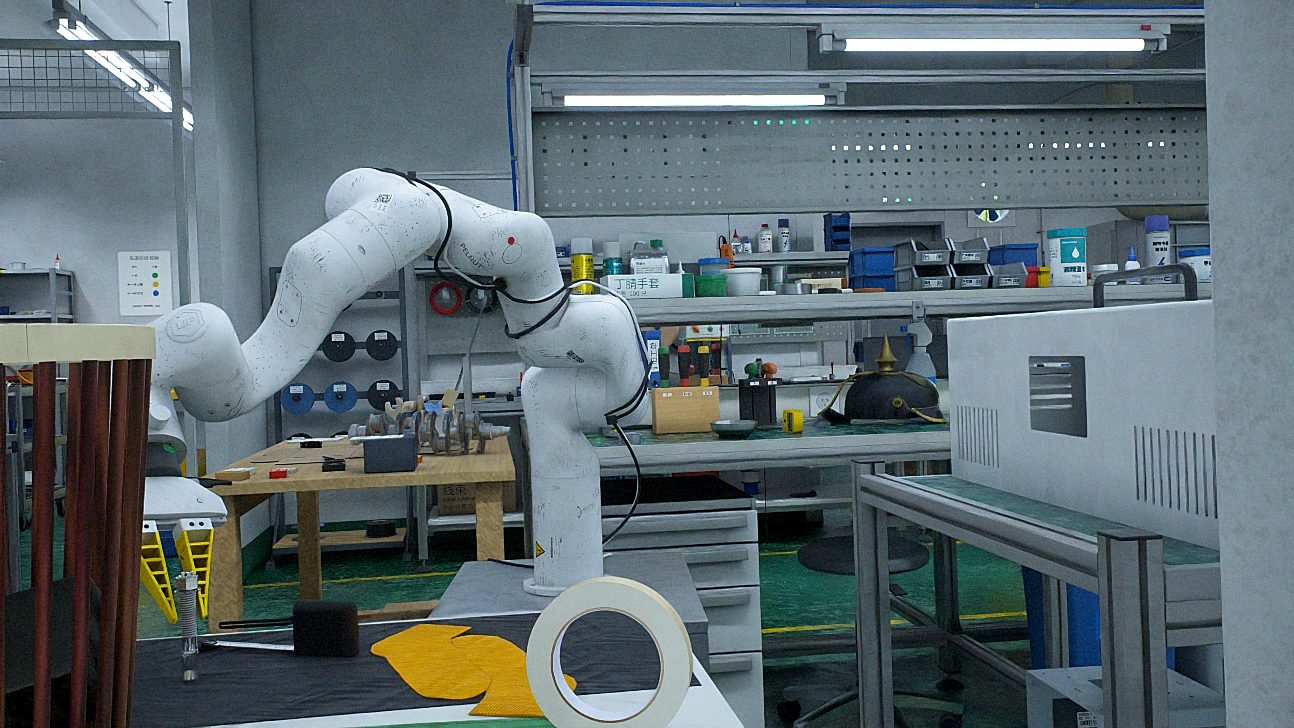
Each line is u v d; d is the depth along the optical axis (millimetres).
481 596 1522
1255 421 416
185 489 1058
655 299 2901
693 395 2834
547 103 3438
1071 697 1078
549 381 1521
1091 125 3407
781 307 2946
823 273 6333
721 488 2782
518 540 6115
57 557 6122
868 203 3308
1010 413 1127
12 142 9237
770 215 6348
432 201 1253
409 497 5883
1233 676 434
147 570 985
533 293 1402
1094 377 965
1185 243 3497
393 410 3172
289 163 5973
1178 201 3394
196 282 9443
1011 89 8560
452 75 6093
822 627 4034
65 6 5321
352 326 6022
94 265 9329
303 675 996
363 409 6032
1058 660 2654
